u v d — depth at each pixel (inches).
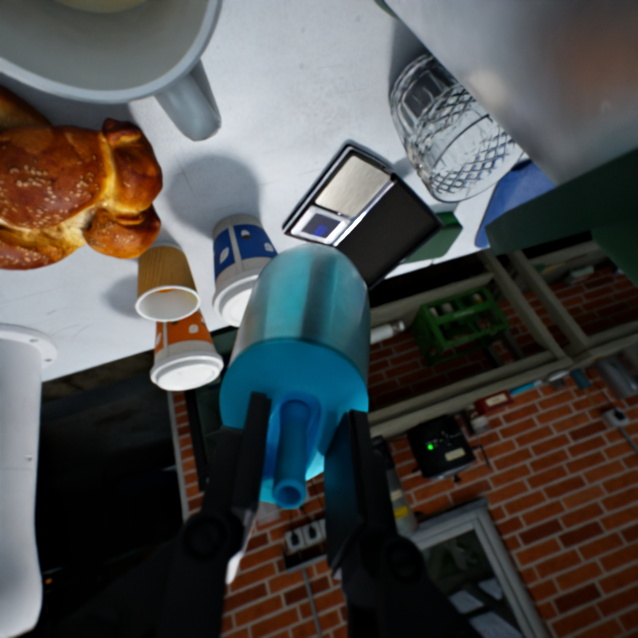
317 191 14.24
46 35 4.71
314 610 63.87
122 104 9.64
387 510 3.93
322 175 14.01
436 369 85.09
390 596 3.04
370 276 17.36
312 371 4.92
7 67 4.05
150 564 2.97
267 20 9.06
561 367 62.39
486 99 5.74
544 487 72.68
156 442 142.23
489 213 19.76
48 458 117.61
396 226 15.74
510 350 85.69
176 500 203.90
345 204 15.35
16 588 12.24
